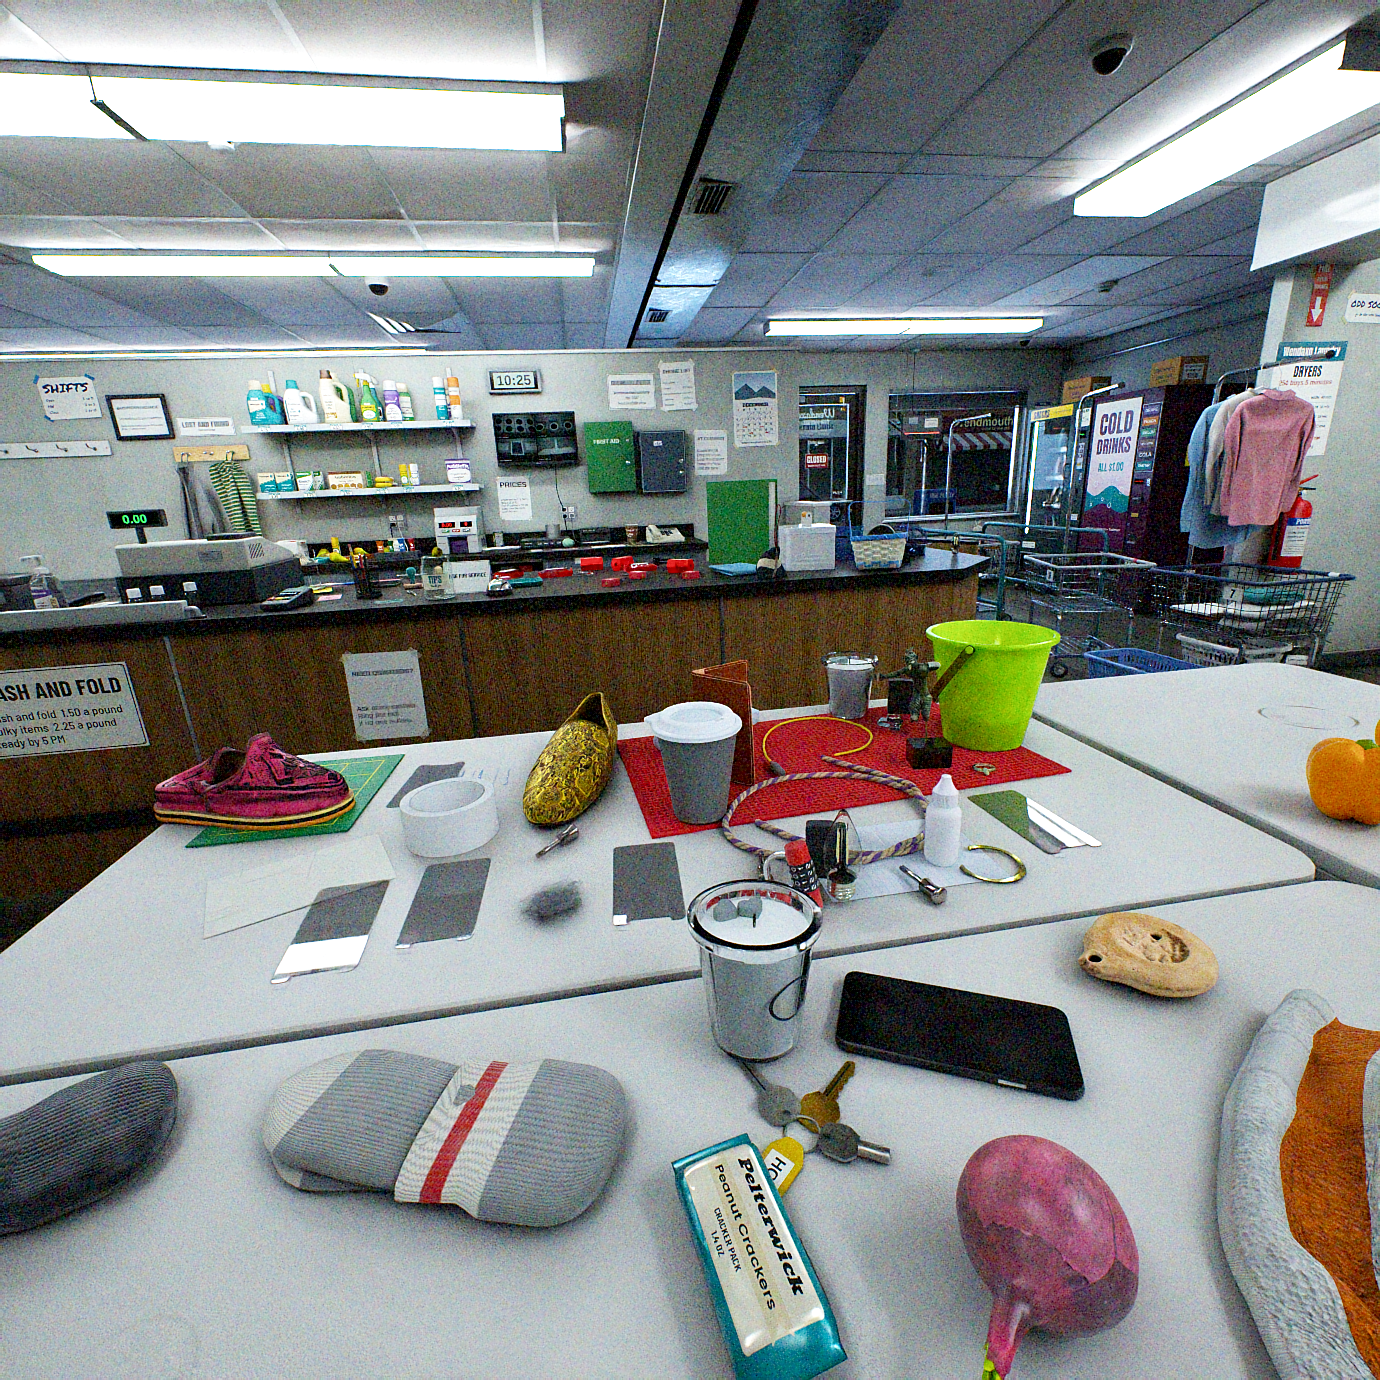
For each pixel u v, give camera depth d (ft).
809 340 20.977
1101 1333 0.978
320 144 7.203
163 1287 1.090
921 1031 1.488
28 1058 1.564
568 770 2.673
